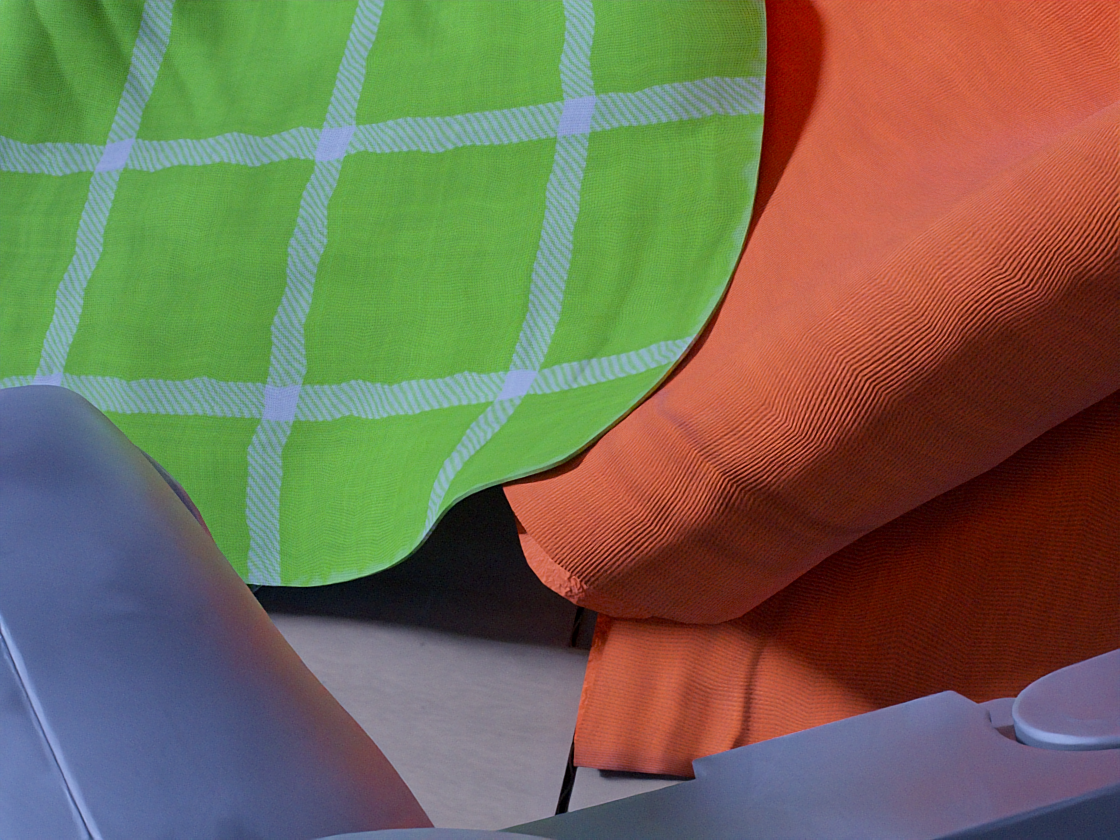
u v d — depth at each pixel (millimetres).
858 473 231
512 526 296
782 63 294
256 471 307
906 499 237
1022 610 242
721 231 281
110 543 120
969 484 254
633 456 241
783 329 235
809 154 283
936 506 256
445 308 301
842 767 124
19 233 343
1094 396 230
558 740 282
